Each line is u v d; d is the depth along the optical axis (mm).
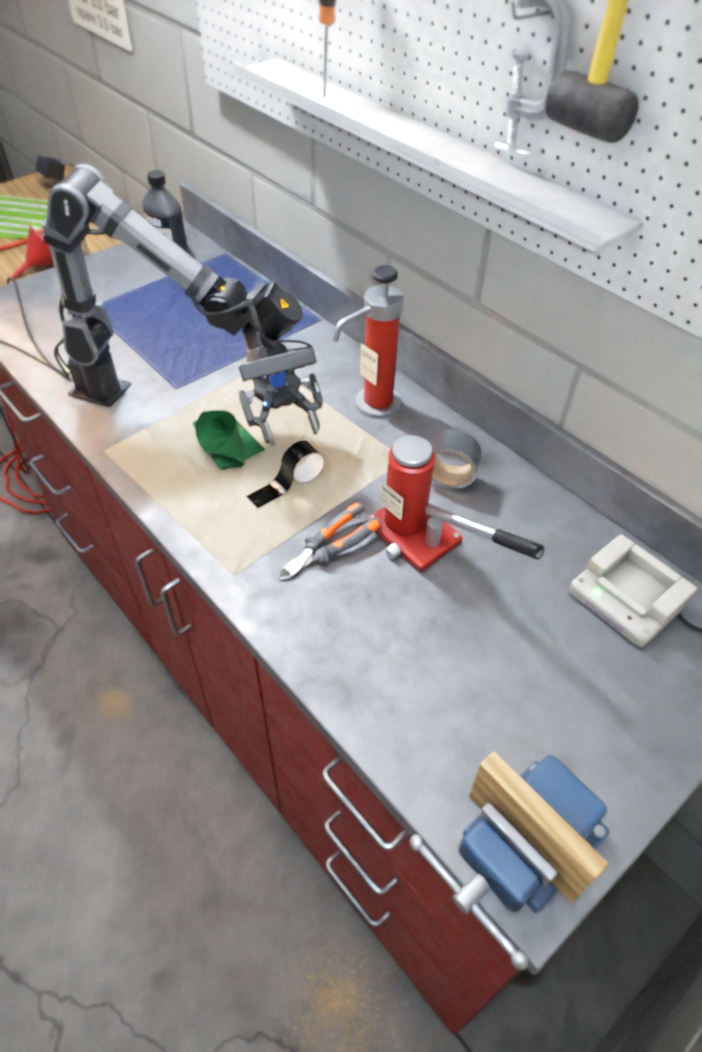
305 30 1238
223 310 1224
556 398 1247
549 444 1285
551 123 975
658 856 1716
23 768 1886
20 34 2190
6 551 2346
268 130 1493
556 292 1136
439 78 1077
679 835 1608
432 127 1132
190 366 1524
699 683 1058
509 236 1122
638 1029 1305
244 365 1169
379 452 1362
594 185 971
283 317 1217
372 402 1417
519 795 805
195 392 1471
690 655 1088
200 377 1501
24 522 2425
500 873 800
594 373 1160
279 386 1248
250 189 1650
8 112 2588
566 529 1246
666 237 930
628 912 1680
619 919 1671
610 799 948
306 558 1185
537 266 1139
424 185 1204
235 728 1622
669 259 942
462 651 1089
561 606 1143
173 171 1881
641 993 1532
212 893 1698
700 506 1128
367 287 1499
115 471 1325
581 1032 1531
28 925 1651
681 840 1612
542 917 858
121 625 2169
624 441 1179
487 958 1006
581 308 1115
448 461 1350
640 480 1183
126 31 1713
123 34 1730
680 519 1143
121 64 1816
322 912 1674
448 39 1033
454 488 1302
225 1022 1537
